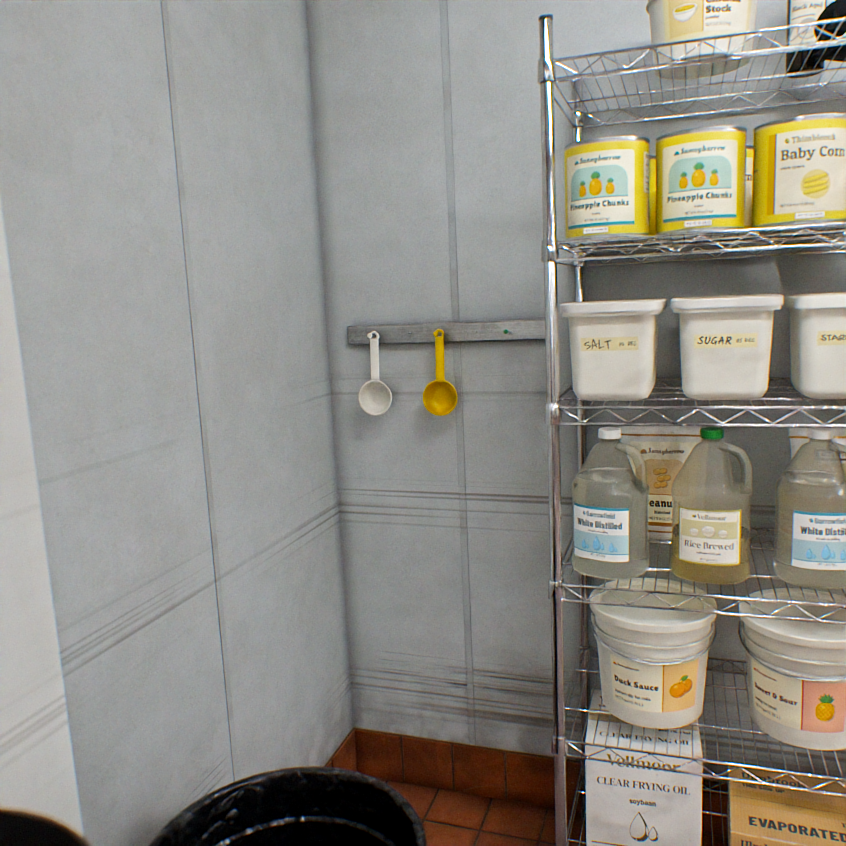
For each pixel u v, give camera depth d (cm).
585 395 151.5
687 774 161.3
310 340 202.6
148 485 141.8
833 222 130.3
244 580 173.1
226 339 165.5
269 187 182.1
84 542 126.7
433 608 215.9
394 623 220.7
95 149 128.4
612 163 138.9
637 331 145.1
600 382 149.6
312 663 205.3
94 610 129.0
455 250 196.6
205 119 157.6
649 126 177.4
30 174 115.7
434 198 196.3
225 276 165.0
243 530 172.5
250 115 173.9
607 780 166.4
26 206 115.0
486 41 185.8
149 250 141.5
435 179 195.4
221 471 164.1
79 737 126.1
